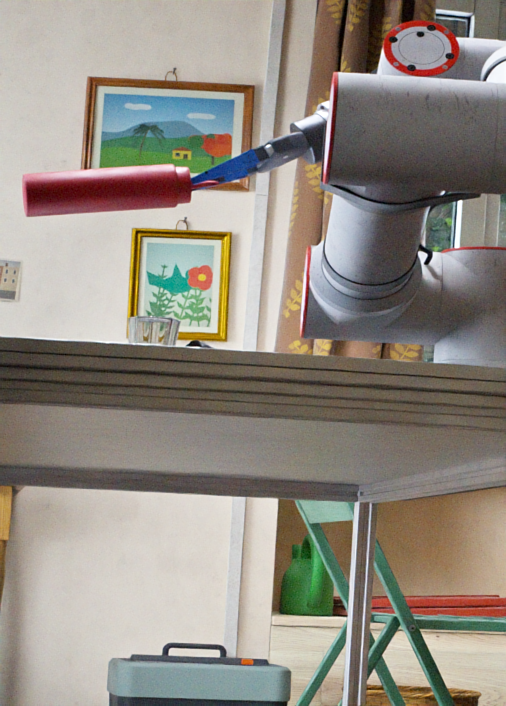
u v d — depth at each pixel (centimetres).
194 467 281.4
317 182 409.5
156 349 148.6
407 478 279.9
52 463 285.4
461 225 488.2
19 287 402.9
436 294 215.6
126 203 215.3
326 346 408.7
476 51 212.4
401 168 176.2
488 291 216.3
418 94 174.8
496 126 174.9
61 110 404.6
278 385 152.0
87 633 406.8
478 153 175.5
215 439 220.9
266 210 414.0
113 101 406.8
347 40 407.1
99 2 406.3
